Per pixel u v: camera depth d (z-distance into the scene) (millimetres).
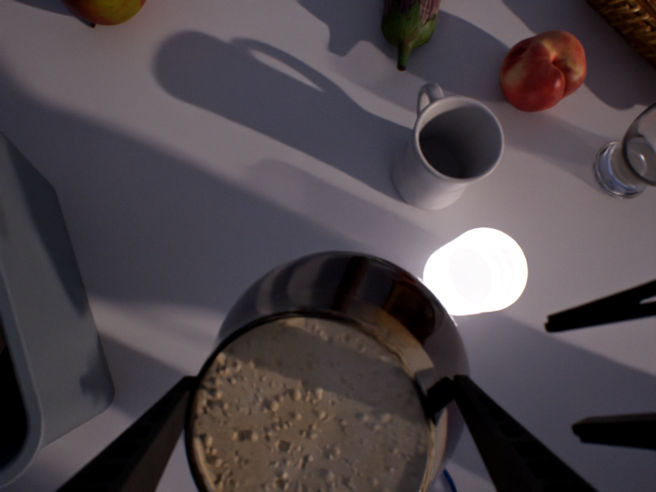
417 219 644
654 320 644
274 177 639
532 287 640
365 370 152
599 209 664
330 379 154
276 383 156
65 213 613
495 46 692
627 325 641
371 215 640
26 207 473
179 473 574
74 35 651
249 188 634
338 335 153
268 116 652
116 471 118
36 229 482
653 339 640
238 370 158
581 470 607
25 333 369
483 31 694
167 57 655
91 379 499
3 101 630
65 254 559
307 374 155
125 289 603
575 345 632
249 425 158
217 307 608
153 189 625
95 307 597
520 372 621
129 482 112
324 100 661
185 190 628
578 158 673
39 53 643
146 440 128
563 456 608
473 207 652
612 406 623
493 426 135
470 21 695
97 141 630
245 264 619
